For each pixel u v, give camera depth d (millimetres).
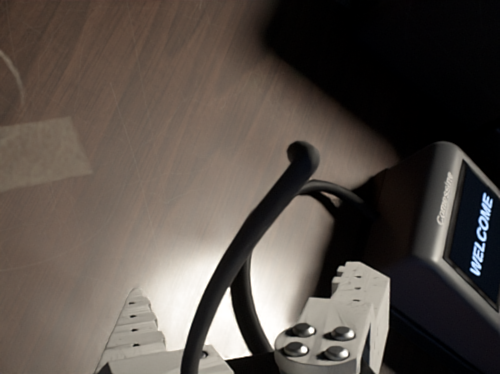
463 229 530
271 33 588
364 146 598
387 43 609
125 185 483
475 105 626
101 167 478
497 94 615
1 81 464
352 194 556
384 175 581
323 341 259
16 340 418
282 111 568
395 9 590
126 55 515
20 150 455
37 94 473
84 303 444
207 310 188
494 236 550
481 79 610
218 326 483
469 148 660
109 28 515
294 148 156
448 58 605
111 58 508
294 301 518
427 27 592
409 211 533
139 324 295
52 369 423
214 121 533
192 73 538
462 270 519
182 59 537
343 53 620
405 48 608
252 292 503
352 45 629
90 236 460
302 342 258
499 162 655
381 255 529
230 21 571
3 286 424
